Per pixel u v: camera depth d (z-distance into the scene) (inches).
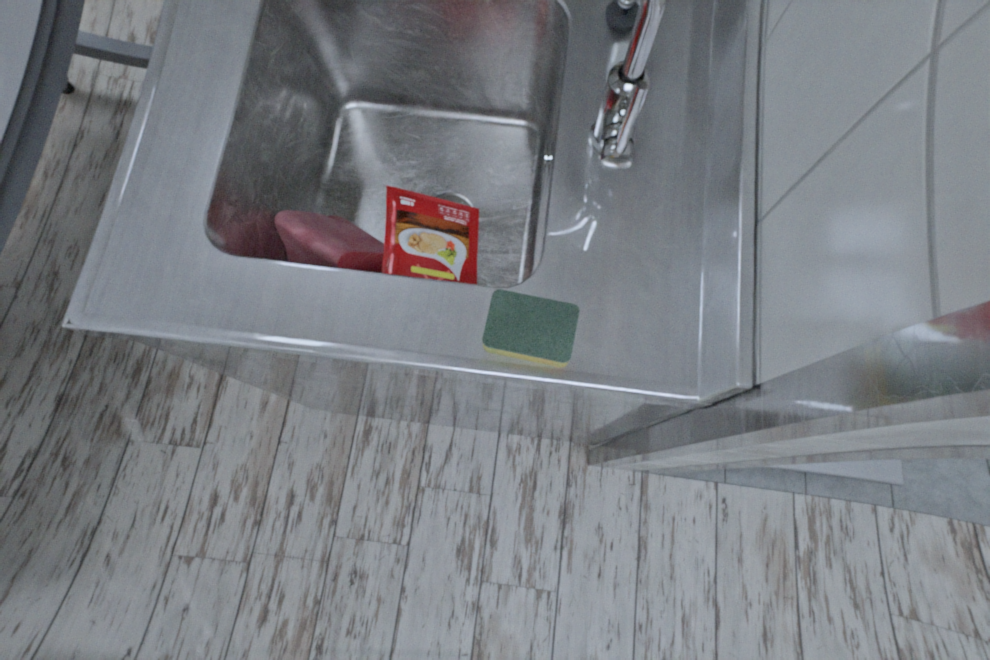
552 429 42.87
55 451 57.77
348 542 55.21
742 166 21.68
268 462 57.28
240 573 54.56
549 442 57.63
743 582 54.11
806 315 16.83
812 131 17.98
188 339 24.07
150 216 25.58
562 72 27.81
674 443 28.19
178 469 57.16
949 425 14.23
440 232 34.41
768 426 18.27
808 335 16.57
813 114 18.09
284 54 31.19
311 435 57.96
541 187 36.18
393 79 36.36
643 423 32.92
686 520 55.59
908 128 13.59
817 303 16.29
